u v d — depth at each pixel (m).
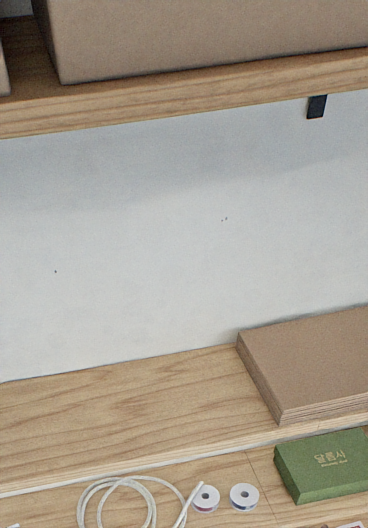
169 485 1.194
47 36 0.396
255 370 0.861
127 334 0.890
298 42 0.387
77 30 0.354
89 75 0.376
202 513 1.151
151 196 0.706
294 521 1.125
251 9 0.364
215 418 0.834
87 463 0.789
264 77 0.385
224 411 0.843
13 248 0.724
